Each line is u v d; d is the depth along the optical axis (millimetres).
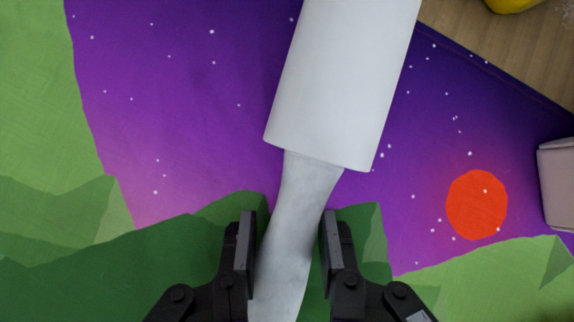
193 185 183
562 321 205
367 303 131
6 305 168
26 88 175
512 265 202
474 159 202
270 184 188
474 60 206
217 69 188
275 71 191
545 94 212
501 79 207
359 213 193
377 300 132
